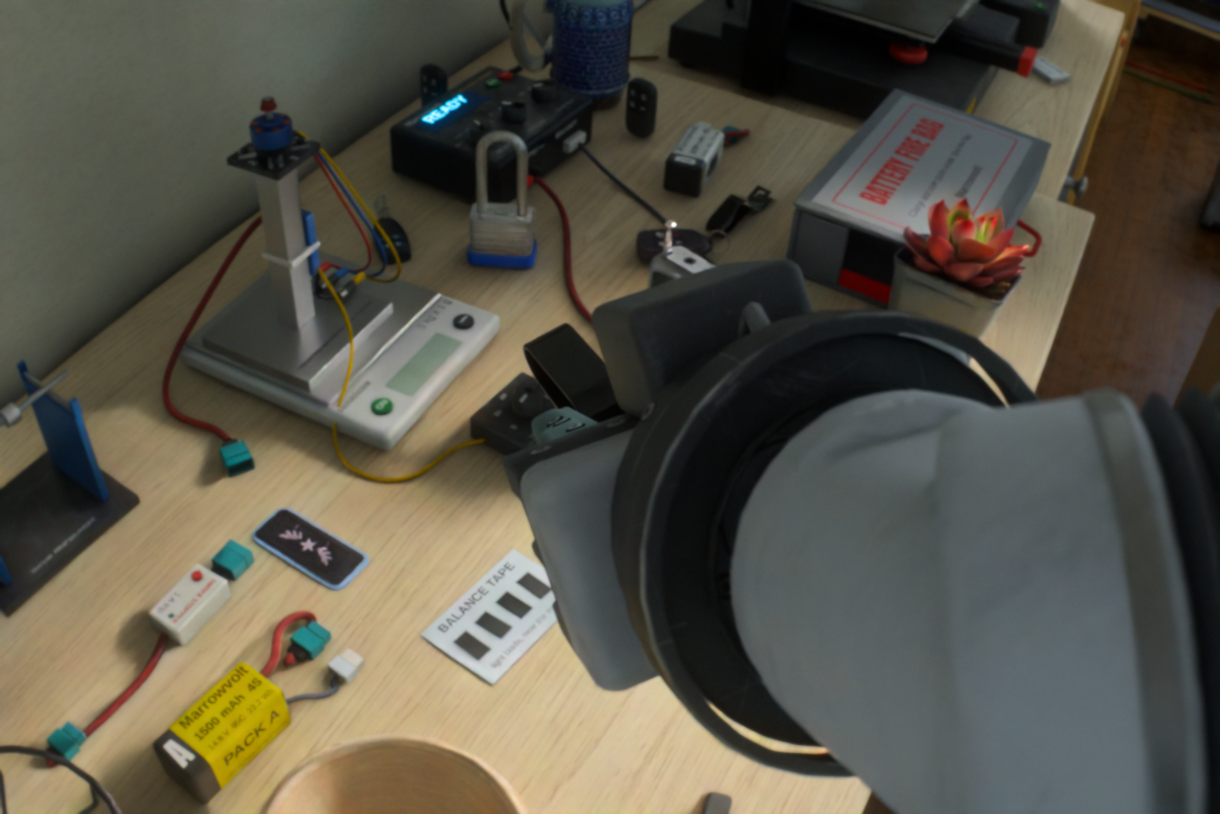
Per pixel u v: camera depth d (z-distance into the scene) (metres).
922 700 0.099
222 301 0.883
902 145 0.991
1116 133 2.820
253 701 0.589
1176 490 0.082
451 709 0.634
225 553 0.685
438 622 0.676
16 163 0.721
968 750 0.075
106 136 0.794
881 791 0.115
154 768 0.586
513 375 0.840
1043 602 0.077
